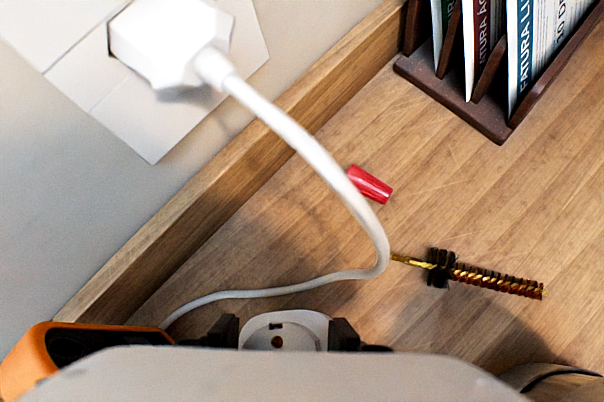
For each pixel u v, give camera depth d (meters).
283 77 0.219
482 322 0.212
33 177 0.137
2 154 0.121
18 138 0.122
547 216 0.226
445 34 0.240
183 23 0.109
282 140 0.238
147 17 0.111
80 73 0.116
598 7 0.215
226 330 0.143
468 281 0.212
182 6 0.111
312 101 0.233
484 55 0.232
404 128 0.260
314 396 0.060
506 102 0.245
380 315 0.222
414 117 0.262
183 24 0.109
